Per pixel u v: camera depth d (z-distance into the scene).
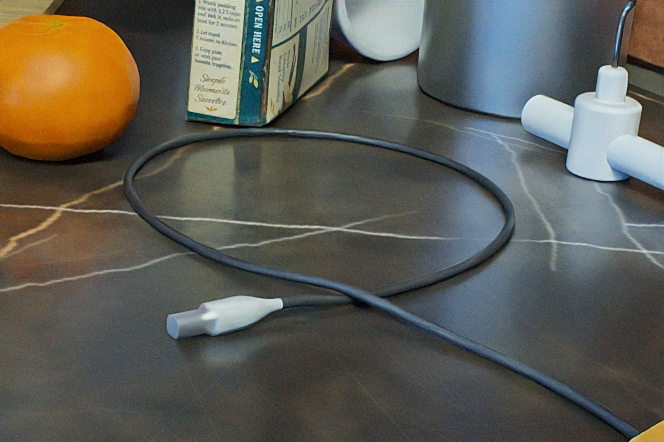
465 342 0.470
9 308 0.473
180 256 0.523
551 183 0.630
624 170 0.628
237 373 0.444
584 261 0.551
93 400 0.421
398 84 0.754
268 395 0.433
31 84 0.579
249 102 0.657
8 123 0.584
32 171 0.591
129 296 0.489
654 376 0.466
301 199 0.587
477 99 0.713
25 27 0.595
